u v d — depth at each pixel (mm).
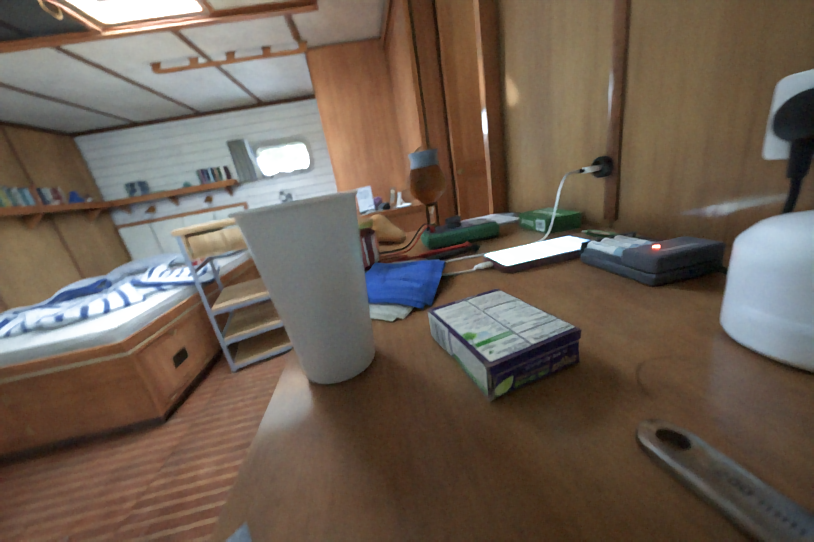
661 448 124
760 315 163
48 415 1421
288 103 2931
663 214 384
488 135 738
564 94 513
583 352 201
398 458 149
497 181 776
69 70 1736
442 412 173
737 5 275
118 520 1077
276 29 1710
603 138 452
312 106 2968
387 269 408
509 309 218
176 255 2966
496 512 119
